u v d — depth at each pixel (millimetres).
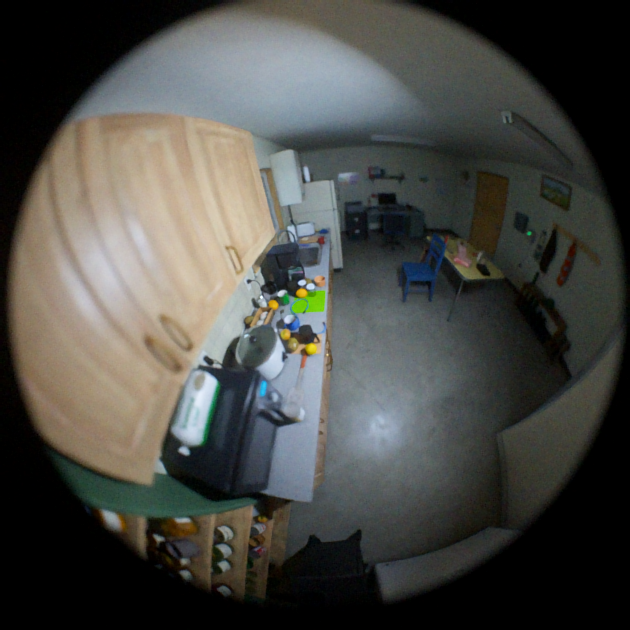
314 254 2264
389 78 407
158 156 254
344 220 4688
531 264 1549
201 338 495
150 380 280
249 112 761
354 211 4007
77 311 114
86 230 119
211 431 470
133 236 254
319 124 1418
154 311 325
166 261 367
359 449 1189
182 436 353
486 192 2320
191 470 333
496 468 527
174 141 284
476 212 2916
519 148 560
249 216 840
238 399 577
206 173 479
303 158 3625
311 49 205
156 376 303
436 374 1563
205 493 344
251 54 178
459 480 651
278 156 1781
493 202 2211
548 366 886
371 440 1233
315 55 250
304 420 738
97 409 109
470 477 617
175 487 264
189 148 357
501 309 1910
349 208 3995
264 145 1616
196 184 441
